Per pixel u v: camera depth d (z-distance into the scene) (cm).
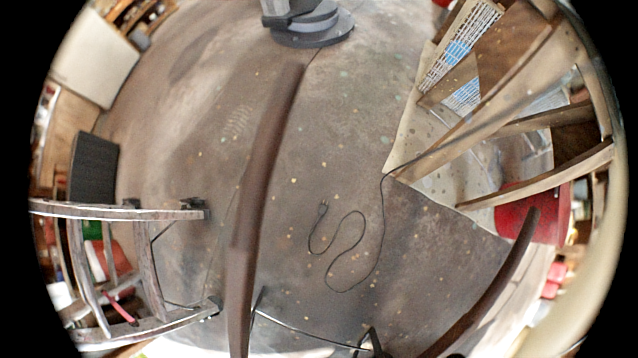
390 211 59.8
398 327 53.5
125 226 58.5
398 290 56.0
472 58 25.8
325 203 60.3
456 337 18.3
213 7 82.0
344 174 61.5
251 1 79.3
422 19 74.9
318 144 62.9
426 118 64.2
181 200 47.8
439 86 45.1
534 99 6.0
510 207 48.1
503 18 9.7
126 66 65.1
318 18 58.1
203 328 52.4
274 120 19.7
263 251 58.3
